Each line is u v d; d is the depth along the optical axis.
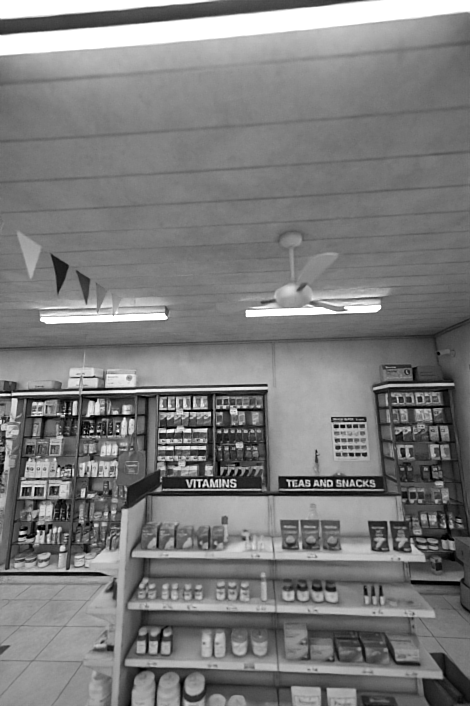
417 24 0.878
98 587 3.590
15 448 4.001
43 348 4.682
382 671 1.802
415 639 2.027
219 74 0.989
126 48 0.919
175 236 1.862
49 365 4.650
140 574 2.187
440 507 3.961
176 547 2.046
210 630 1.956
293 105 1.090
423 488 3.626
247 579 2.190
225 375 4.448
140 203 1.572
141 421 4.401
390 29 0.887
